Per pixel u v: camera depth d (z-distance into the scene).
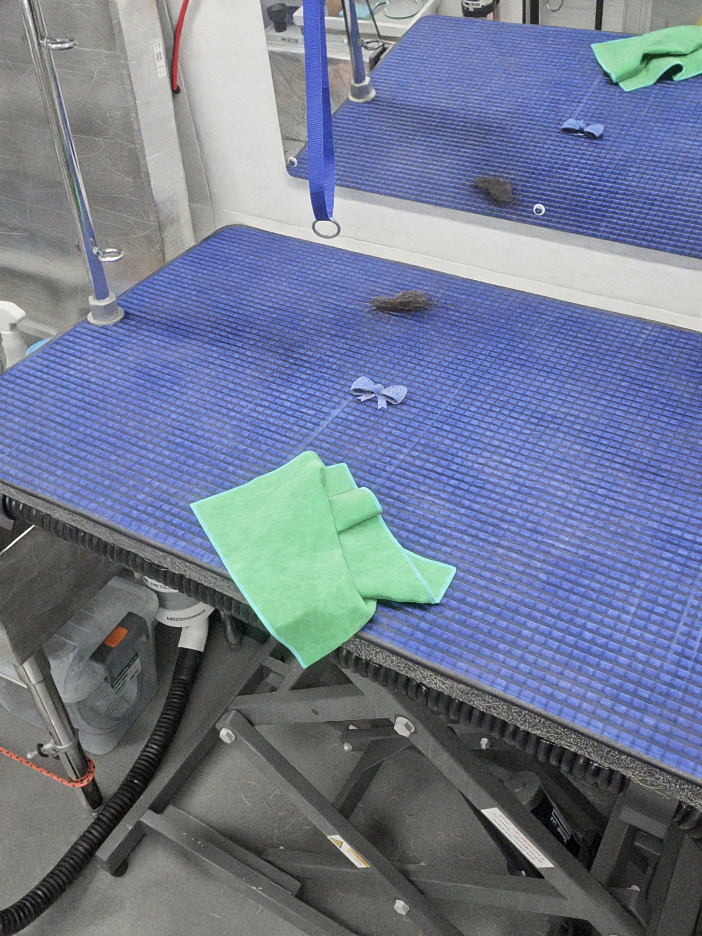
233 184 1.283
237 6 1.074
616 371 0.947
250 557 0.737
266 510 0.777
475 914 1.483
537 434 0.867
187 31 1.138
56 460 0.863
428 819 1.615
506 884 1.118
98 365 0.994
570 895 0.971
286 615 0.686
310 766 1.707
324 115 0.776
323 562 0.720
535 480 0.817
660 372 0.944
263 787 1.676
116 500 0.816
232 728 1.182
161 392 0.949
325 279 1.128
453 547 0.754
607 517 0.774
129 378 0.969
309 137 0.742
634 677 0.644
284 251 1.194
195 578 0.773
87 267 1.023
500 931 1.461
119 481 0.837
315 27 0.696
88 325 1.060
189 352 1.006
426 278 1.121
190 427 0.896
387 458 0.847
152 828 1.536
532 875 1.292
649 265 1.028
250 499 0.803
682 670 0.647
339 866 1.360
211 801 1.658
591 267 1.070
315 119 0.734
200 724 1.690
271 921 1.486
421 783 1.671
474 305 1.067
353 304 1.079
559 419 0.885
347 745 1.673
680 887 1.506
